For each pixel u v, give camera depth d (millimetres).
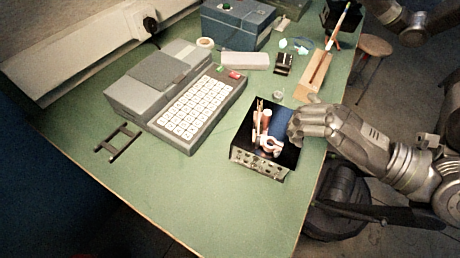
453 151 460
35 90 435
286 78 649
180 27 786
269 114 368
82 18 486
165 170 435
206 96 505
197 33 768
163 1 653
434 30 572
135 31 576
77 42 474
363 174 979
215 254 349
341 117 249
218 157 464
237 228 378
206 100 497
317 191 1038
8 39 372
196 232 368
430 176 201
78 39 472
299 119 280
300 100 592
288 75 659
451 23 527
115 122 498
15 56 389
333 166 1133
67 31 453
